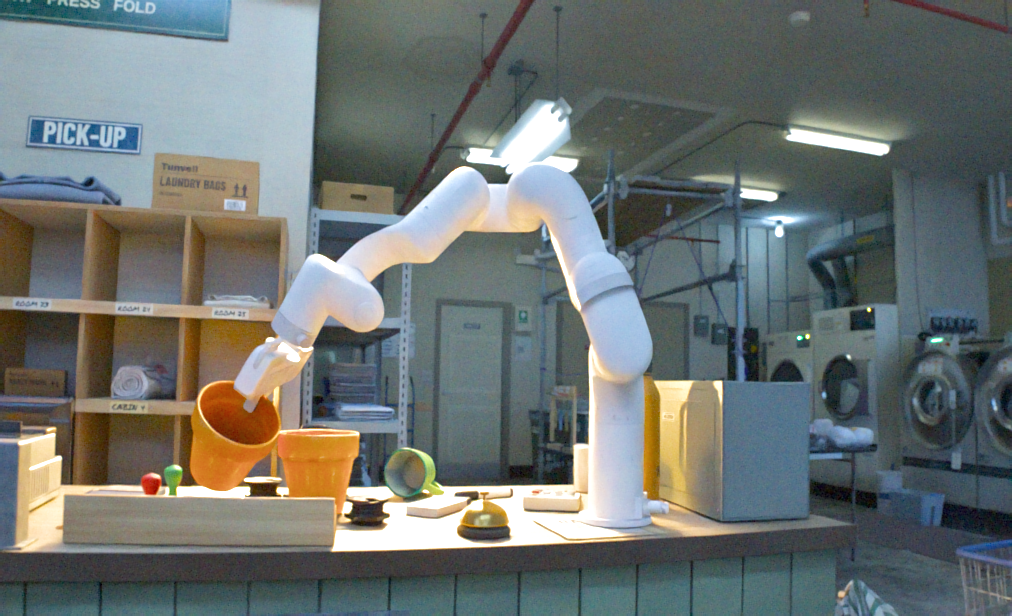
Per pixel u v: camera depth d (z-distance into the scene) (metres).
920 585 4.389
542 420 7.987
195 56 3.031
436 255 1.277
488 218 1.371
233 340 2.976
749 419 1.272
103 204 2.633
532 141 4.909
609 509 1.215
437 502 1.322
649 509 1.220
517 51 5.209
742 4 4.431
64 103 2.870
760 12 4.517
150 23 2.976
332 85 5.868
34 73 2.844
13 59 2.824
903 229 7.573
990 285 7.831
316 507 1.018
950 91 5.540
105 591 0.930
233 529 0.992
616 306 1.170
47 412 1.772
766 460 1.272
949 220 7.776
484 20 4.758
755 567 1.200
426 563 1.025
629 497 1.217
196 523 0.983
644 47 5.083
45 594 0.910
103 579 0.907
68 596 0.917
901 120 6.223
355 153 7.667
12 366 2.624
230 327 2.976
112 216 2.584
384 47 5.175
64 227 2.789
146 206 2.934
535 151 4.948
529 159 5.083
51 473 1.234
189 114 3.008
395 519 1.240
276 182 3.088
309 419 3.177
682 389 1.432
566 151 7.465
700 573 1.172
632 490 1.220
